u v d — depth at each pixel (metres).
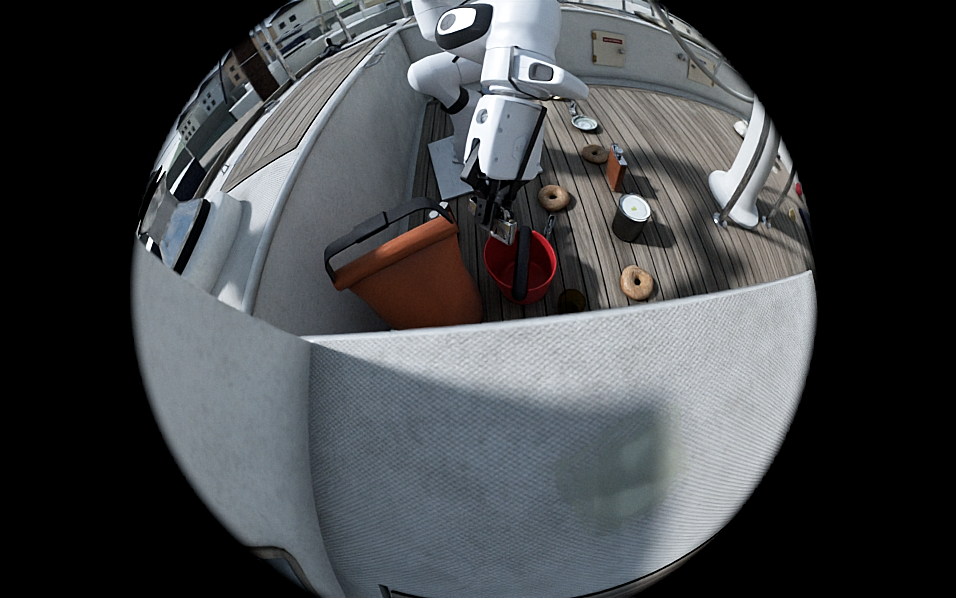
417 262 0.413
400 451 0.169
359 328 0.547
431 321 0.463
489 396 0.174
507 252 0.641
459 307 0.485
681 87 0.902
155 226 0.175
